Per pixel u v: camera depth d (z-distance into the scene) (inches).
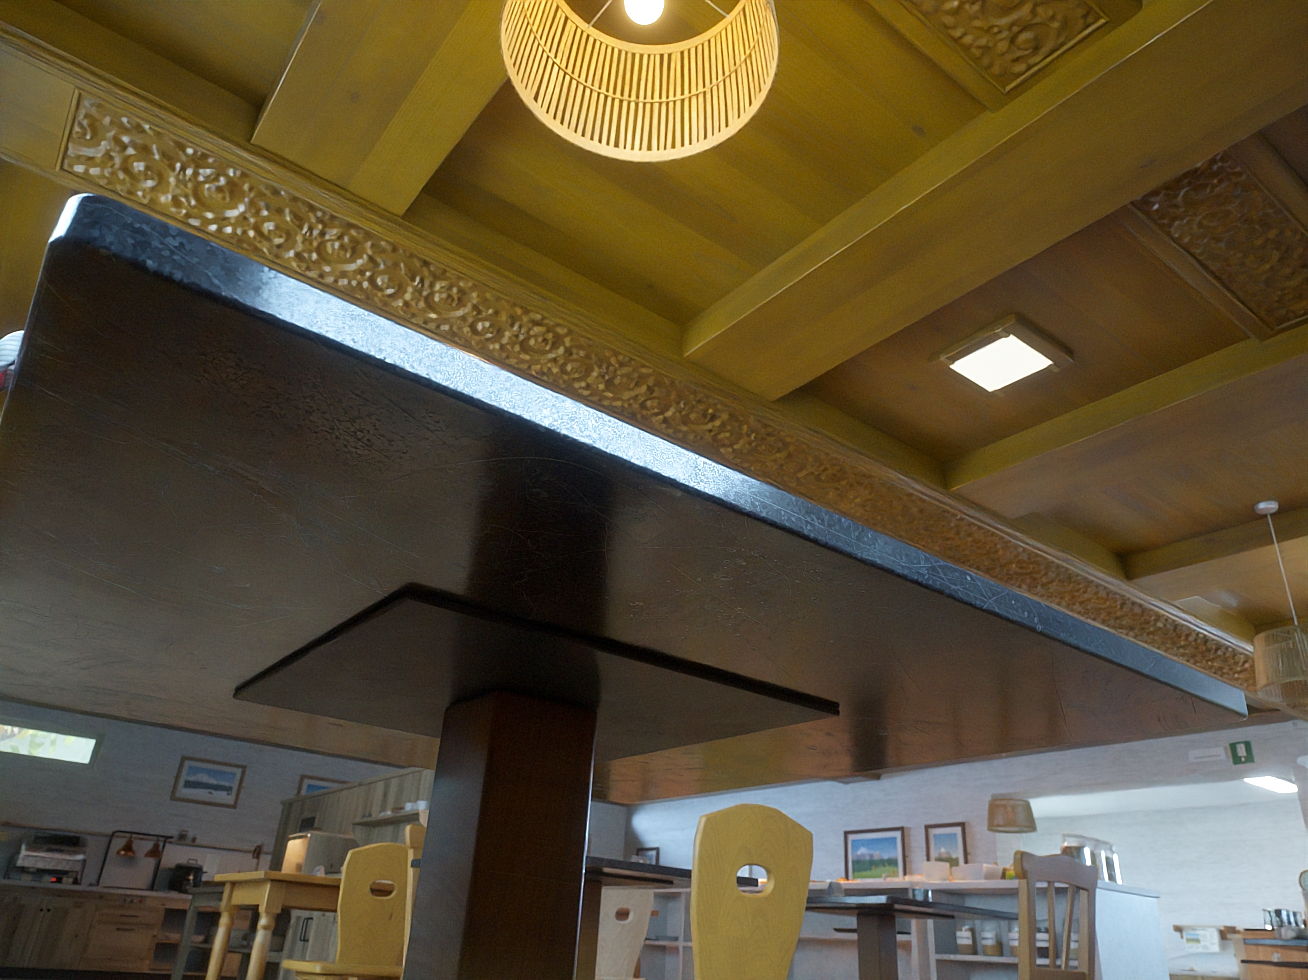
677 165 111.52
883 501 171.81
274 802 445.09
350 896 132.55
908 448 166.97
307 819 320.95
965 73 96.20
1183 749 322.91
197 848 419.15
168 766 423.08
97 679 31.89
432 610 22.35
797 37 95.20
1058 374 144.98
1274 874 438.91
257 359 13.44
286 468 16.53
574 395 145.74
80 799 399.08
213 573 21.65
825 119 104.18
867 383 150.37
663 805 536.13
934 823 391.65
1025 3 89.12
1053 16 90.11
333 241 117.36
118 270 11.79
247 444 15.80
